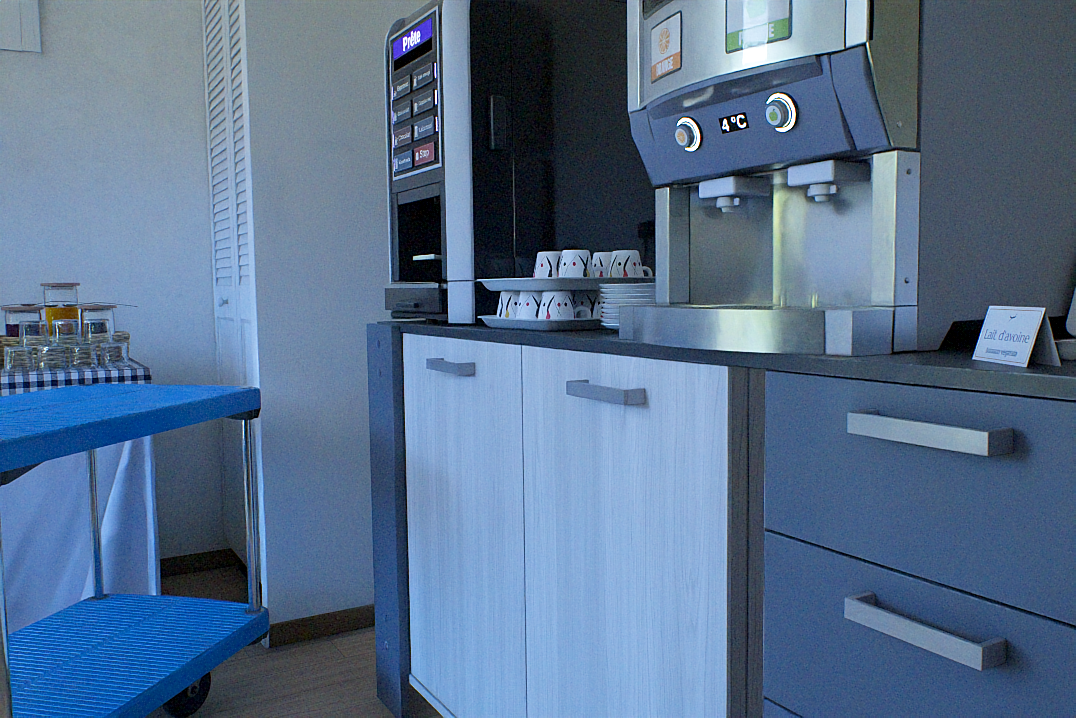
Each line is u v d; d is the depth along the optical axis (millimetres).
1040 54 1006
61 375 2204
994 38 962
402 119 1845
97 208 2777
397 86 1859
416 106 1779
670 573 1124
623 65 1818
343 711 1988
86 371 2235
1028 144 1005
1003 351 794
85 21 2728
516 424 1456
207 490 2997
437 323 1842
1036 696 719
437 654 1796
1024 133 1000
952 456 773
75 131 2733
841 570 886
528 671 1465
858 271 1106
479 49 1654
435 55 1698
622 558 1214
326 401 2388
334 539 2423
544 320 1430
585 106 1779
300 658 2276
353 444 2433
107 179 2786
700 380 1055
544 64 1726
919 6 904
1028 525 717
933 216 930
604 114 1803
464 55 1643
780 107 956
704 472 1058
